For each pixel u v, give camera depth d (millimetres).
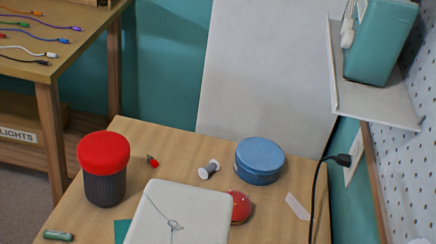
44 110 1186
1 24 1240
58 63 1111
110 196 786
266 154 928
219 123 1089
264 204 873
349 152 868
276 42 927
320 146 1069
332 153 1039
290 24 896
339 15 865
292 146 1087
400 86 579
